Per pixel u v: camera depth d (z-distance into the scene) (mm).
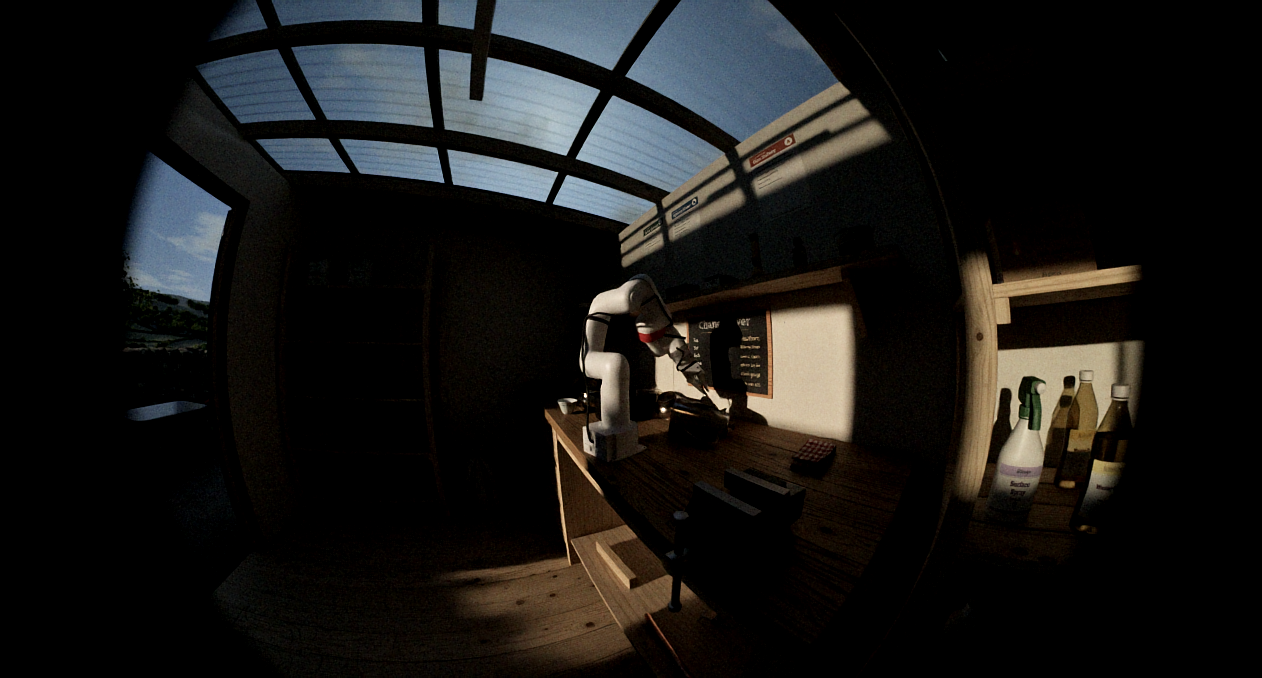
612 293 779
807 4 330
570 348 2244
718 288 800
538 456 1979
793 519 291
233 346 493
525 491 1802
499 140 1025
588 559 939
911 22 221
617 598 711
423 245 1707
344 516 923
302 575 375
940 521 171
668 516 391
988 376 150
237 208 428
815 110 601
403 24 348
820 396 666
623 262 1835
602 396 706
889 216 476
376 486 1229
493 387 1915
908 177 409
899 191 439
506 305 2014
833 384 633
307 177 856
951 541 136
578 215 1790
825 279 595
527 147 1091
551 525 1402
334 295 1275
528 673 417
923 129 188
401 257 1618
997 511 116
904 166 411
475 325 1887
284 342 877
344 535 776
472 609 657
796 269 565
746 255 929
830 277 571
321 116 549
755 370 881
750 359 903
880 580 359
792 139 701
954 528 140
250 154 399
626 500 449
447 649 422
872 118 450
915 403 422
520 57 556
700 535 238
